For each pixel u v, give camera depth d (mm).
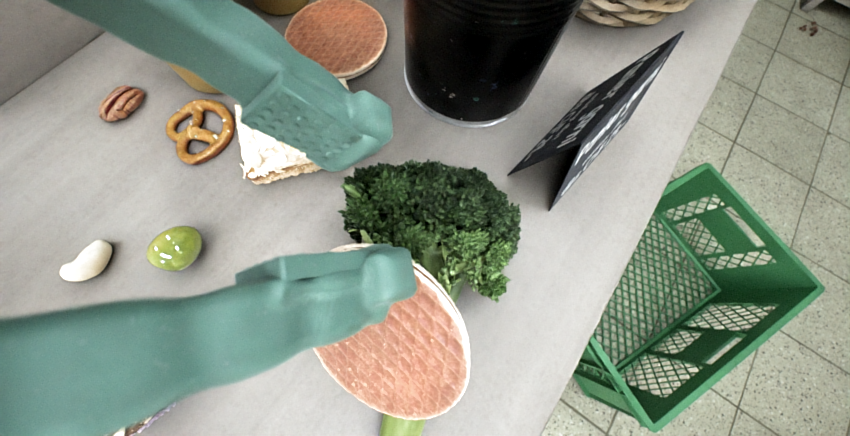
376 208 113
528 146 200
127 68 210
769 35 1278
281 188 185
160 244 150
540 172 194
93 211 177
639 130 206
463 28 134
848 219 1019
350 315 70
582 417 811
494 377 156
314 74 85
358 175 119
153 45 63
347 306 70
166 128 190
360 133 93
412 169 122
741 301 816
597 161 198
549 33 139
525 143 200
